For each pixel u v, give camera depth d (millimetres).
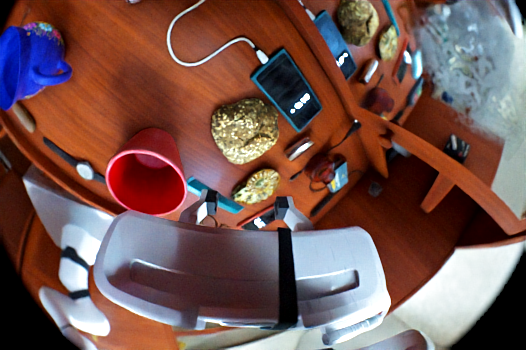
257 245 99
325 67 298
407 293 241
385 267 351
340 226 540
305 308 61
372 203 511
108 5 123
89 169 196
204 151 289
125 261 62
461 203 272
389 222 433
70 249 219
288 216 145
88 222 320
